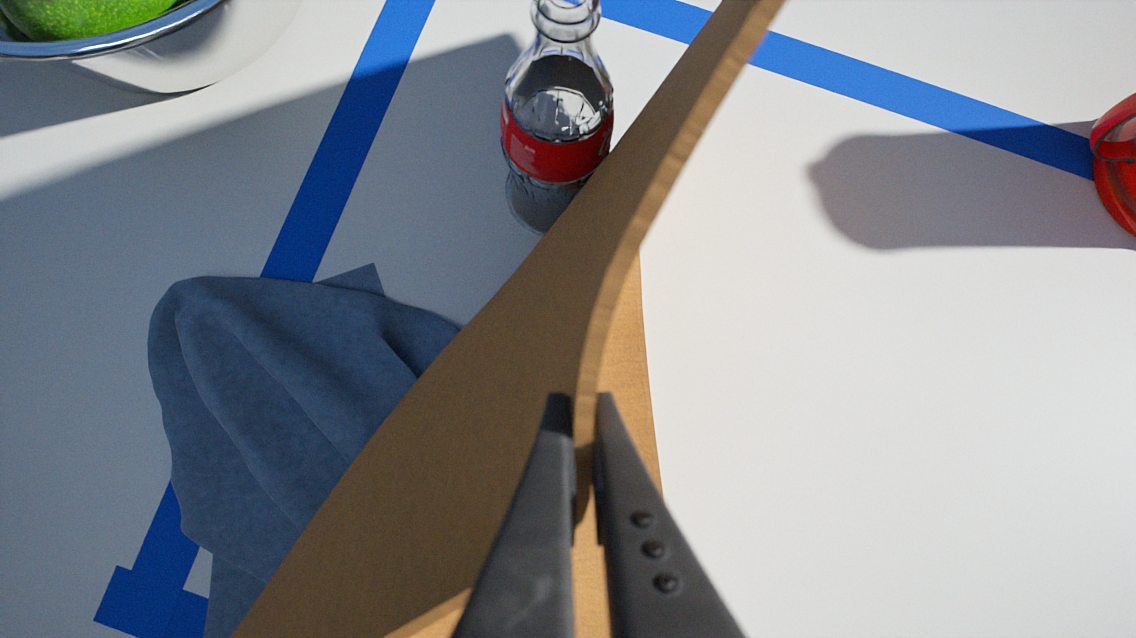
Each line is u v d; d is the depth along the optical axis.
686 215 0.408
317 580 0.204
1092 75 0.446
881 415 0.387
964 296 0.406
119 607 0.344
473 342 0.268
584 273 0.190
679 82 0.206
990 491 0.381
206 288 0.353
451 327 0.374
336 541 0.217
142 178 0.396
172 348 0.361
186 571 0.350
